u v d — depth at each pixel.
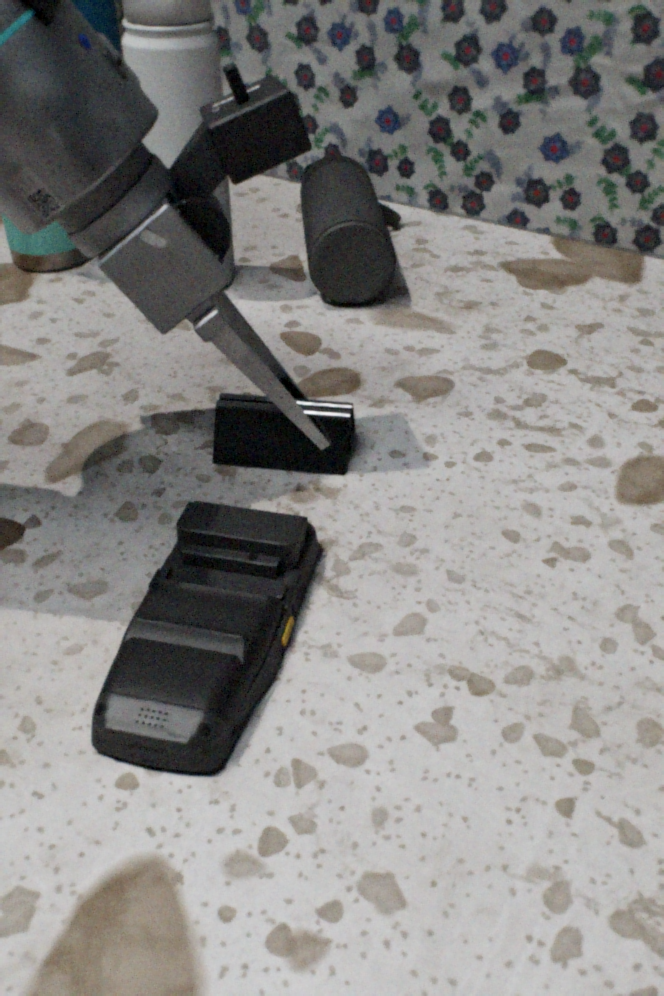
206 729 0.383
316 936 0.336
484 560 0.505
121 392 0.649
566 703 0.425
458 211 0.929
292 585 0.465
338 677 0.437
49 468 0.574
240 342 0.505
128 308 0.758
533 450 0.592
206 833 0.370
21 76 0.409
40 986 0.322
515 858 0.362
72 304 0.764
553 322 0.741
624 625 0.465
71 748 0.403
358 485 0.561
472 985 0.322
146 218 0.466
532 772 0.394
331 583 0.490
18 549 0.511
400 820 0.375
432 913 0.343
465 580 0.492
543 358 0.692
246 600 0.443
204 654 0.411
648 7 0.743
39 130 0.420
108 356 0.691
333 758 0.399
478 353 0.698
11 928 0.338
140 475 0.568
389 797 0.384
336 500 0.549
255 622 0.430
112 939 0.335
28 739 0.407
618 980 0.324
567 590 0.486
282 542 0.466
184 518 0.481
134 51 0.665
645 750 0.403
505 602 0.479
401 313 0.753
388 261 0.736
